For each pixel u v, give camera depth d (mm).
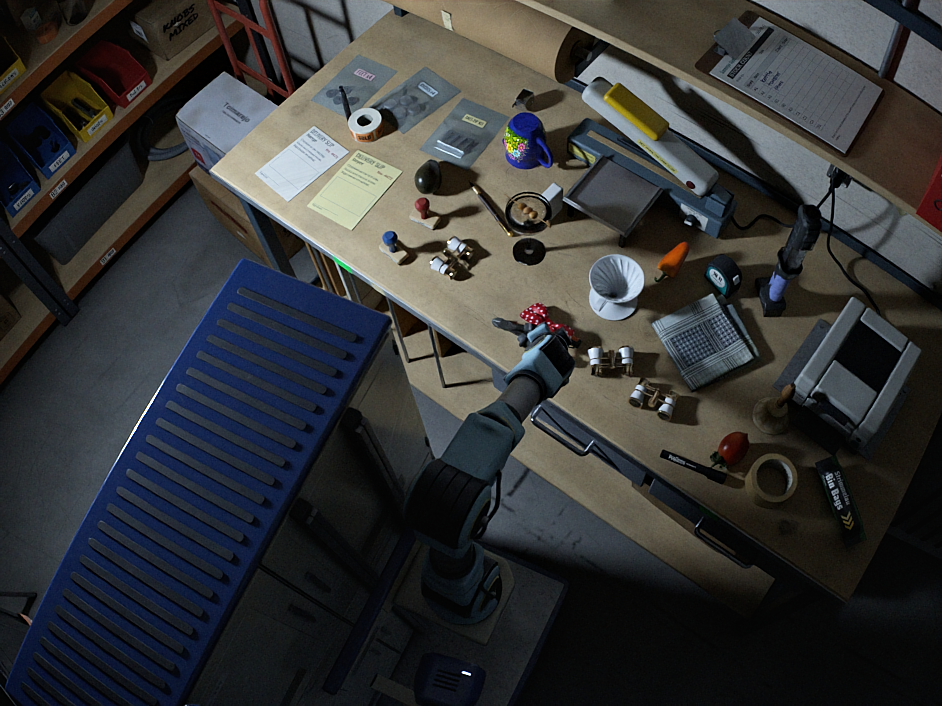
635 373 1673
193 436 1064
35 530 2532
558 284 1778
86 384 2772
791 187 1790
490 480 1107
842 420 1464
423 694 1098
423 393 2459
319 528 1074
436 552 1195
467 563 1252
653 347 1696
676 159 1704
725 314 1694
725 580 2130
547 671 2252
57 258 2810
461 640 2157
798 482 1542
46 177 2488
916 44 1224
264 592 1047
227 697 1043
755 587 2112
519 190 1896
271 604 1087
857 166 1244
